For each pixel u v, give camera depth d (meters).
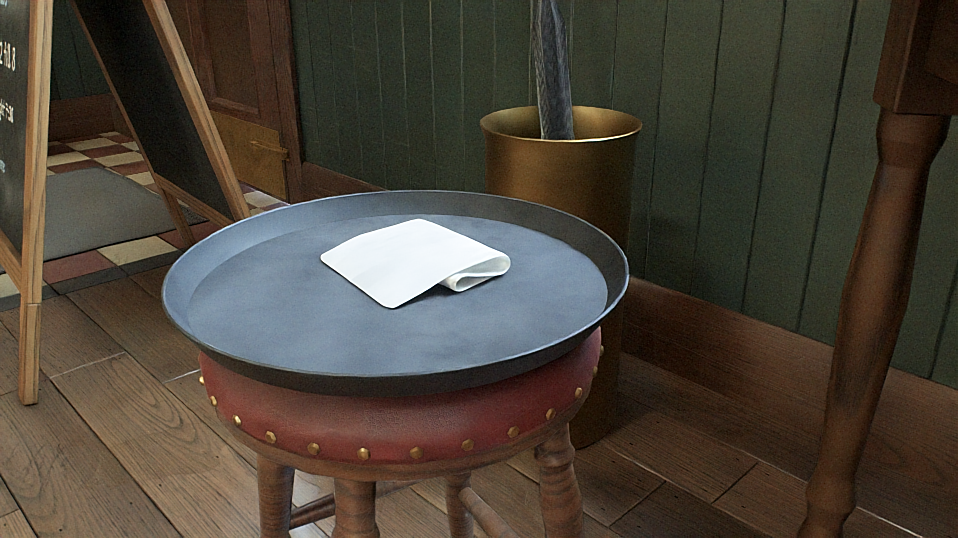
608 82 1.314
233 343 0.522
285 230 0.716
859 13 0.996
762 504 1.052
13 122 1.329
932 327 1.041
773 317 1.212
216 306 0.575
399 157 1.808
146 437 1.205
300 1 1.923
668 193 1.289
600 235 0.655
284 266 0.644
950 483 1.065
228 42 2.245
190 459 1.153
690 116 1.218
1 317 1.593
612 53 1.291
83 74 3.005
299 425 0.492
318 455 0.495
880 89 0.559
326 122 1.994
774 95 1.109
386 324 0.546
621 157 1.007
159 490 1.089
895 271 0.581
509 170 1.013
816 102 1.069
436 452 0.491
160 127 1.555
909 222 0.568
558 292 0.593
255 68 2.147
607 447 1.174
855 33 1.007
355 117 1.892
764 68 1.109
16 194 1.330
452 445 0.492
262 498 0.724
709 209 1.241
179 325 0.502
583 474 1.114
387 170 1.858
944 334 1.033
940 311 1.028
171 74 1.323
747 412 1.255
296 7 1.944
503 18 1.447
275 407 0.502
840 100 1.045
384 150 1.843
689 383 1.337
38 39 1.133
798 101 1.087
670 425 1.223
